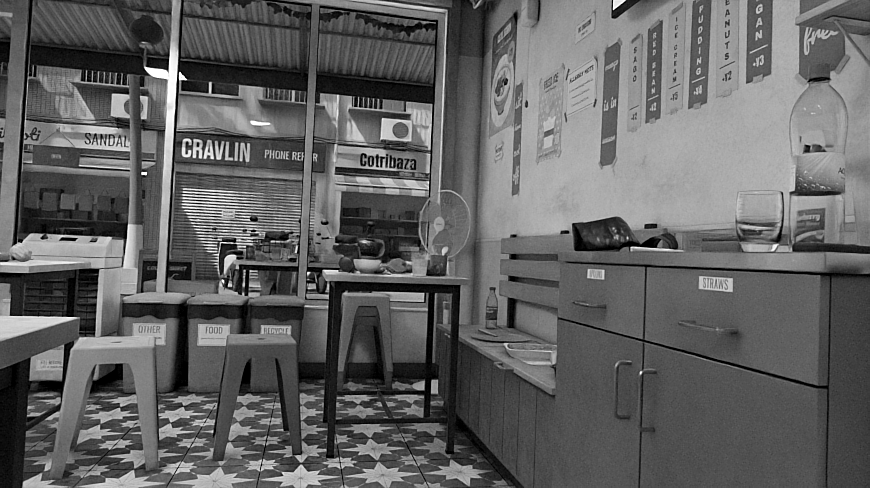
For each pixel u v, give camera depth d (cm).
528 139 323.2
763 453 94.0
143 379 220.2
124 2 458.6
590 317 152.8
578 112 263.9
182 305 339.8
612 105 233.9
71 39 511.7
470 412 268.2
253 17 474.1
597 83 247.5
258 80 556.3
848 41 131.7
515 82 348.6
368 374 396.2
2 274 204.0
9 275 204.5
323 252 469.1
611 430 139.8
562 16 286.3
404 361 402.4
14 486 63.9
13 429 63.4
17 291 204.4
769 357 93.7
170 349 332.5
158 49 526.1
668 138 196.3
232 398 234.6
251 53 530.3
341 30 492.3
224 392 233.8
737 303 101.2
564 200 273.9
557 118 285.9
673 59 195.5
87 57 525.4
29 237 327.6
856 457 85.8
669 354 119.2
